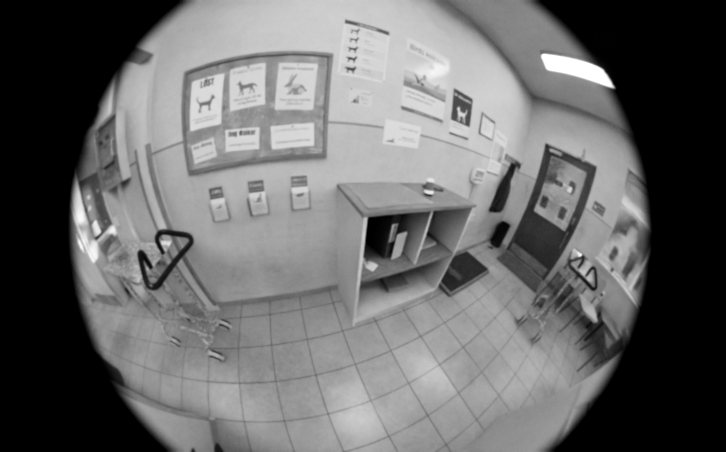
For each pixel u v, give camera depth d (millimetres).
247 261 1060
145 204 488
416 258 1068
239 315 1138
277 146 766
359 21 466
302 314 1290
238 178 770
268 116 660
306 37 467
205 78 370
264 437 377
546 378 475
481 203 1819
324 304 1410
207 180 685
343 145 914
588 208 818
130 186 358
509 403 479
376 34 546
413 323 1289
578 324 736
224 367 712
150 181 438
